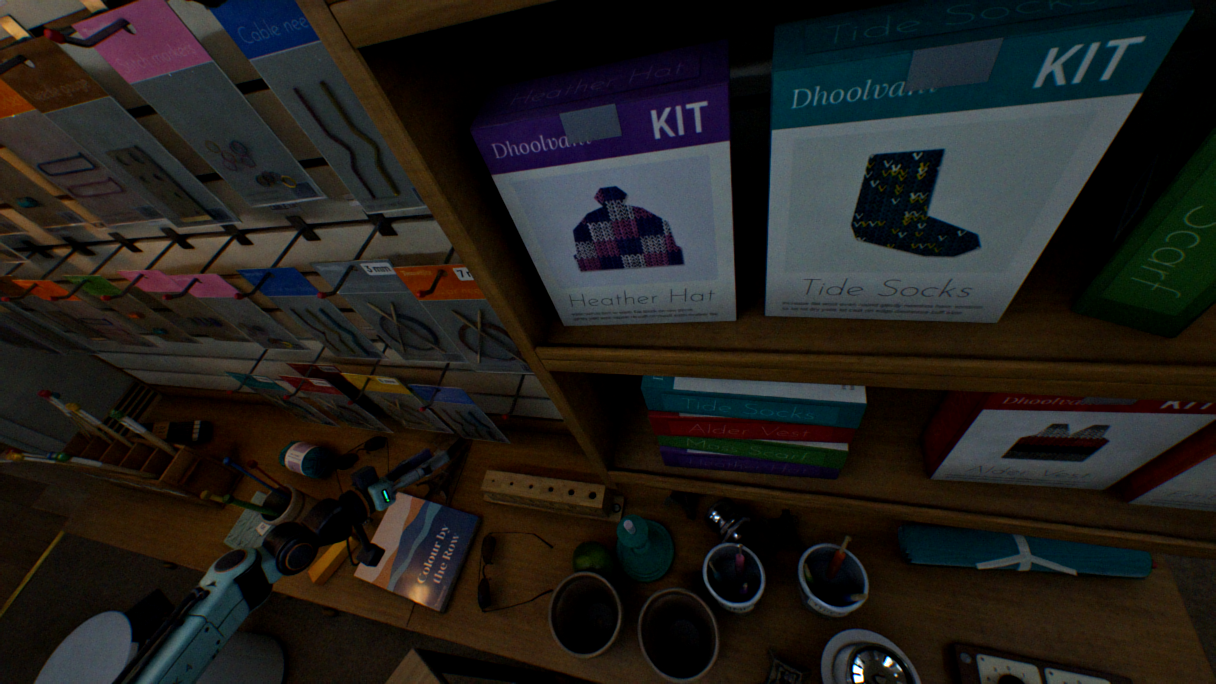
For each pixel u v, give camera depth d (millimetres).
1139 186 285
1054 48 192
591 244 330
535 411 969
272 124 513
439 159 273
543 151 277
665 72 250
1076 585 671
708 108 241
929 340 320
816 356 322
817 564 762
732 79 373
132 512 1245
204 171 599
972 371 294
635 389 666
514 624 840
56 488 2692
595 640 782
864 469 528
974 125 222
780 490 528
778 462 520
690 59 251
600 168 280
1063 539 457
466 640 847
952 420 442
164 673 438
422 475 678
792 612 742
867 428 552
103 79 514
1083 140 216
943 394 551
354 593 953
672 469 586
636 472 597
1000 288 291
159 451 1111
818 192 270
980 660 640
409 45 248
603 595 799
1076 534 443
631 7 350
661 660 698
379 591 942
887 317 334
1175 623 624
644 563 823
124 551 2293
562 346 403
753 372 347
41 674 1341
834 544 701
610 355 371
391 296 595
